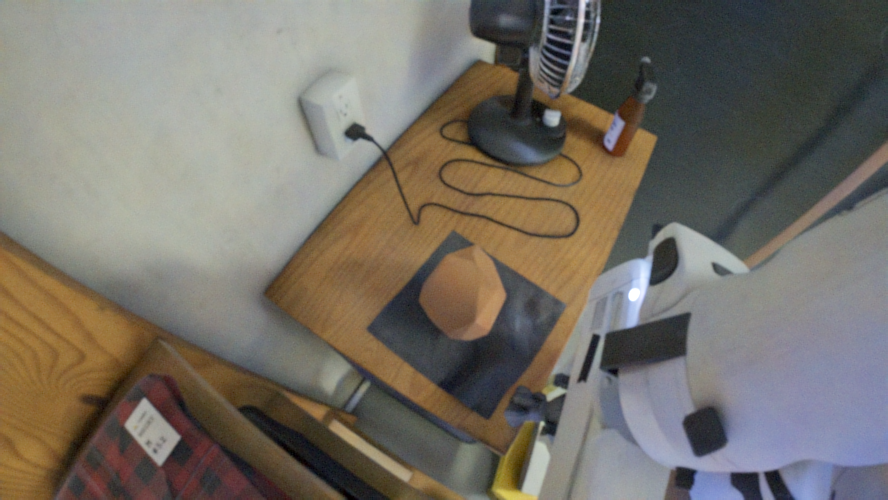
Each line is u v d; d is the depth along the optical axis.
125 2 0.240
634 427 0.163
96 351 0.325
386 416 1.482
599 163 0.776
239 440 0.356
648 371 0.156
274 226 0.597
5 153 0.206
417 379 0.583
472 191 0.738
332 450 0.709
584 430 0.226
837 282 0.082
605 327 0.260
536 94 0.868
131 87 0.290
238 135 0.443
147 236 0.387
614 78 0.882
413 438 1.445
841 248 0.085
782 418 0.098
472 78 0.890
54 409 0.290
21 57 0.185
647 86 0.609
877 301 0.069
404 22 0.609
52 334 0.269
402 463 1.060
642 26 0.735
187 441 0.302
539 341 0.610
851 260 0.080
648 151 0.797
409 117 0.803
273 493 0.305
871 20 0.417
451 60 0.826
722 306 0.132
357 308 0.633
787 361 0.094
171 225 0.413
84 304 0.294
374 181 0.748
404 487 0.681
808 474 0.285
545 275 0.662
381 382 0.981
